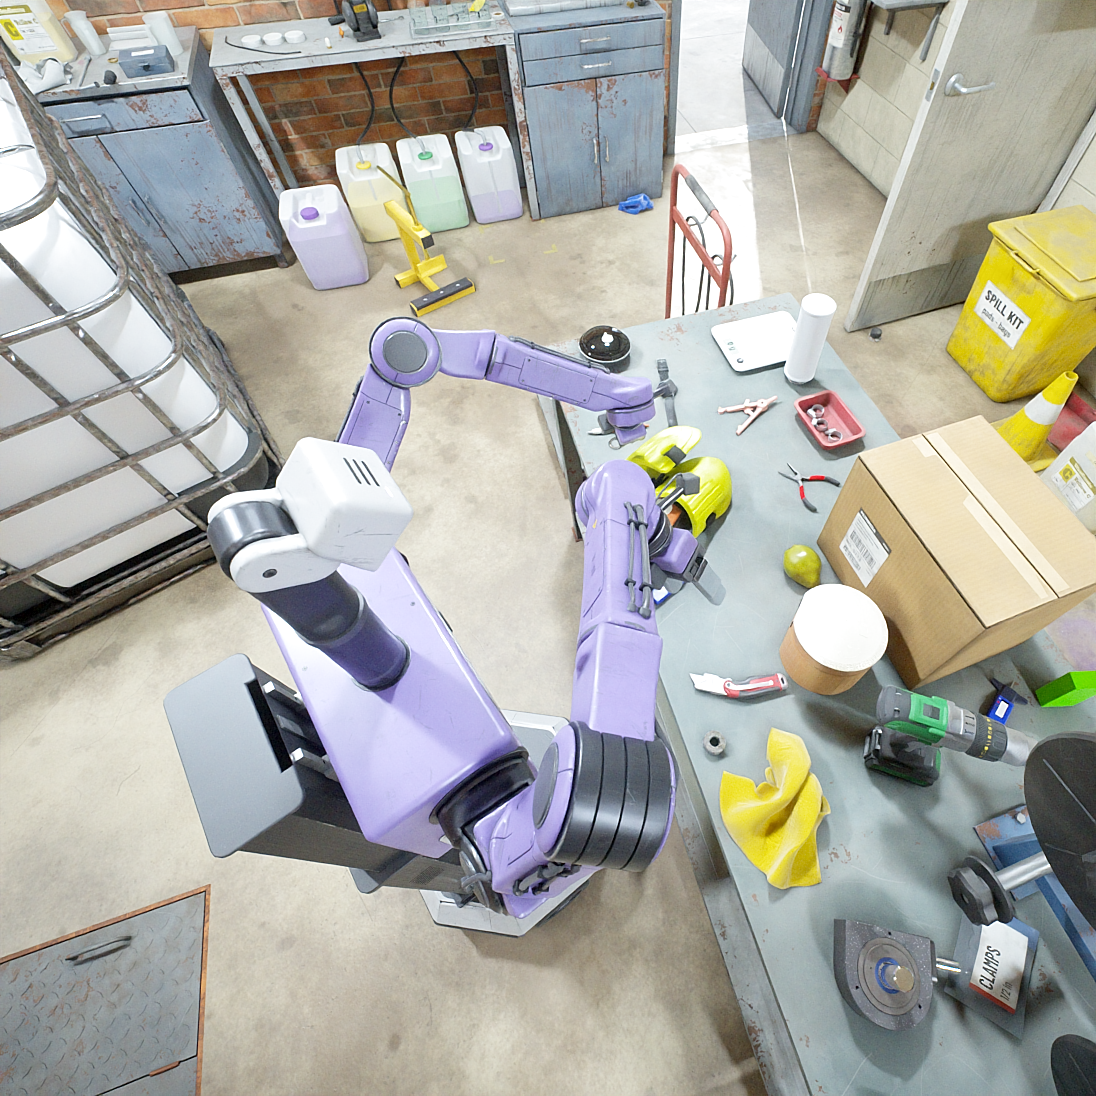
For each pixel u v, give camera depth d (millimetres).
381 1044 1411
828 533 1127
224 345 2704
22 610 1845
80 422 1559
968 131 2170
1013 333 2381
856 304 2706
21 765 1740
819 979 806
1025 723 997
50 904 1555
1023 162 2385
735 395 1410
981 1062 762
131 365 1567
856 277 3080
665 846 1645
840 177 3632
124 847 1628
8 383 1429
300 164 3163
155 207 2653
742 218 3371
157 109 2396
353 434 811
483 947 1516
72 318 1392
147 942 1514
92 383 1536
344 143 3153
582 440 1328
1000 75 2036
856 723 994
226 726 633
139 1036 1414
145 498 1826
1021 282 2276
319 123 3049
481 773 656
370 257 3126
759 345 1482
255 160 2976
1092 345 2425
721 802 923
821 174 3649
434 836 710
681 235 3271
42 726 1801
